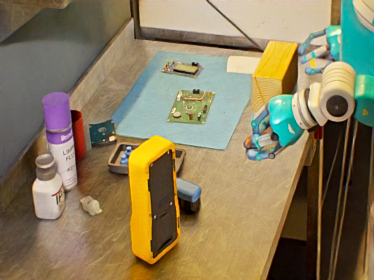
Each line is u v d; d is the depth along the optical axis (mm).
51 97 2040
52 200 1986
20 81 2107
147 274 1832
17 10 1912
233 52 2659
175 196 1863
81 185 2116
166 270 1839
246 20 2668
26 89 2140
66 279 1833
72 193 2090
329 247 3423
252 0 2636
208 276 1816
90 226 1979
